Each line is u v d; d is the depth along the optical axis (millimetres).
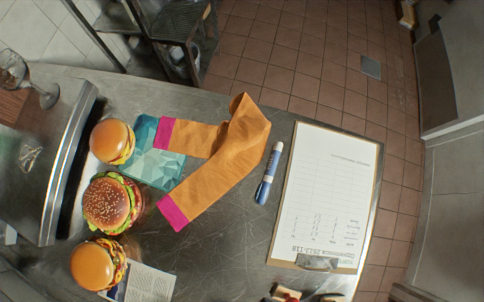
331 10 1609
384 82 1491
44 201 340
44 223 339
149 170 437
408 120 1438
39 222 330
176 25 833
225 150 434
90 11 789
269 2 1592
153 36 821
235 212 429
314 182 439
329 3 1626
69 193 422
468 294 644
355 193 437
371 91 1467
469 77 899
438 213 1116
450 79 1088
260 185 424
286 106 1415
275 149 437
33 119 370
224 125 456
